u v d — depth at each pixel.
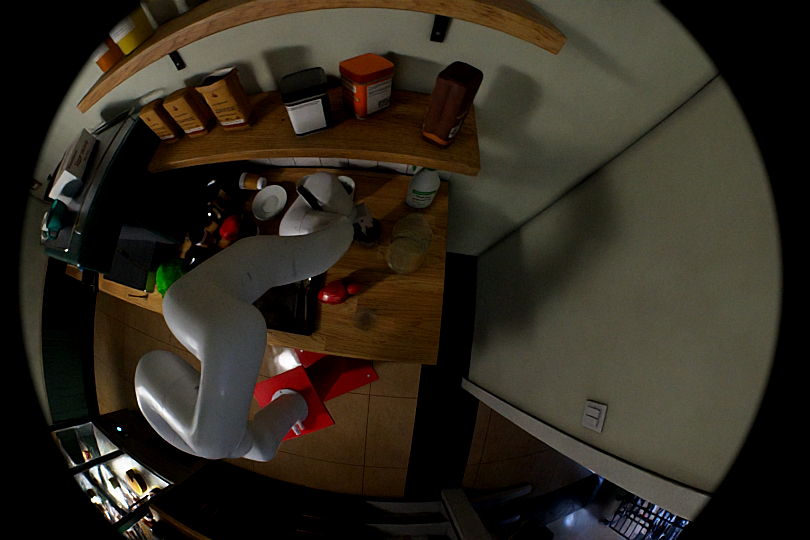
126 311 1.323
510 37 0.252
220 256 0.236
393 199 0.770
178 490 0.625
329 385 0.936
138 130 0.275
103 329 1.212
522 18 0.115
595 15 0.126
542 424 0.663
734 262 0.129
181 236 0.587
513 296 1.107
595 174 0.563
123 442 0.645
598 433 0.417
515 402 0.900
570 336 0.664
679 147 0.227
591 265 0.603
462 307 1.669
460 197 0.923
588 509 1.347
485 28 0.247
